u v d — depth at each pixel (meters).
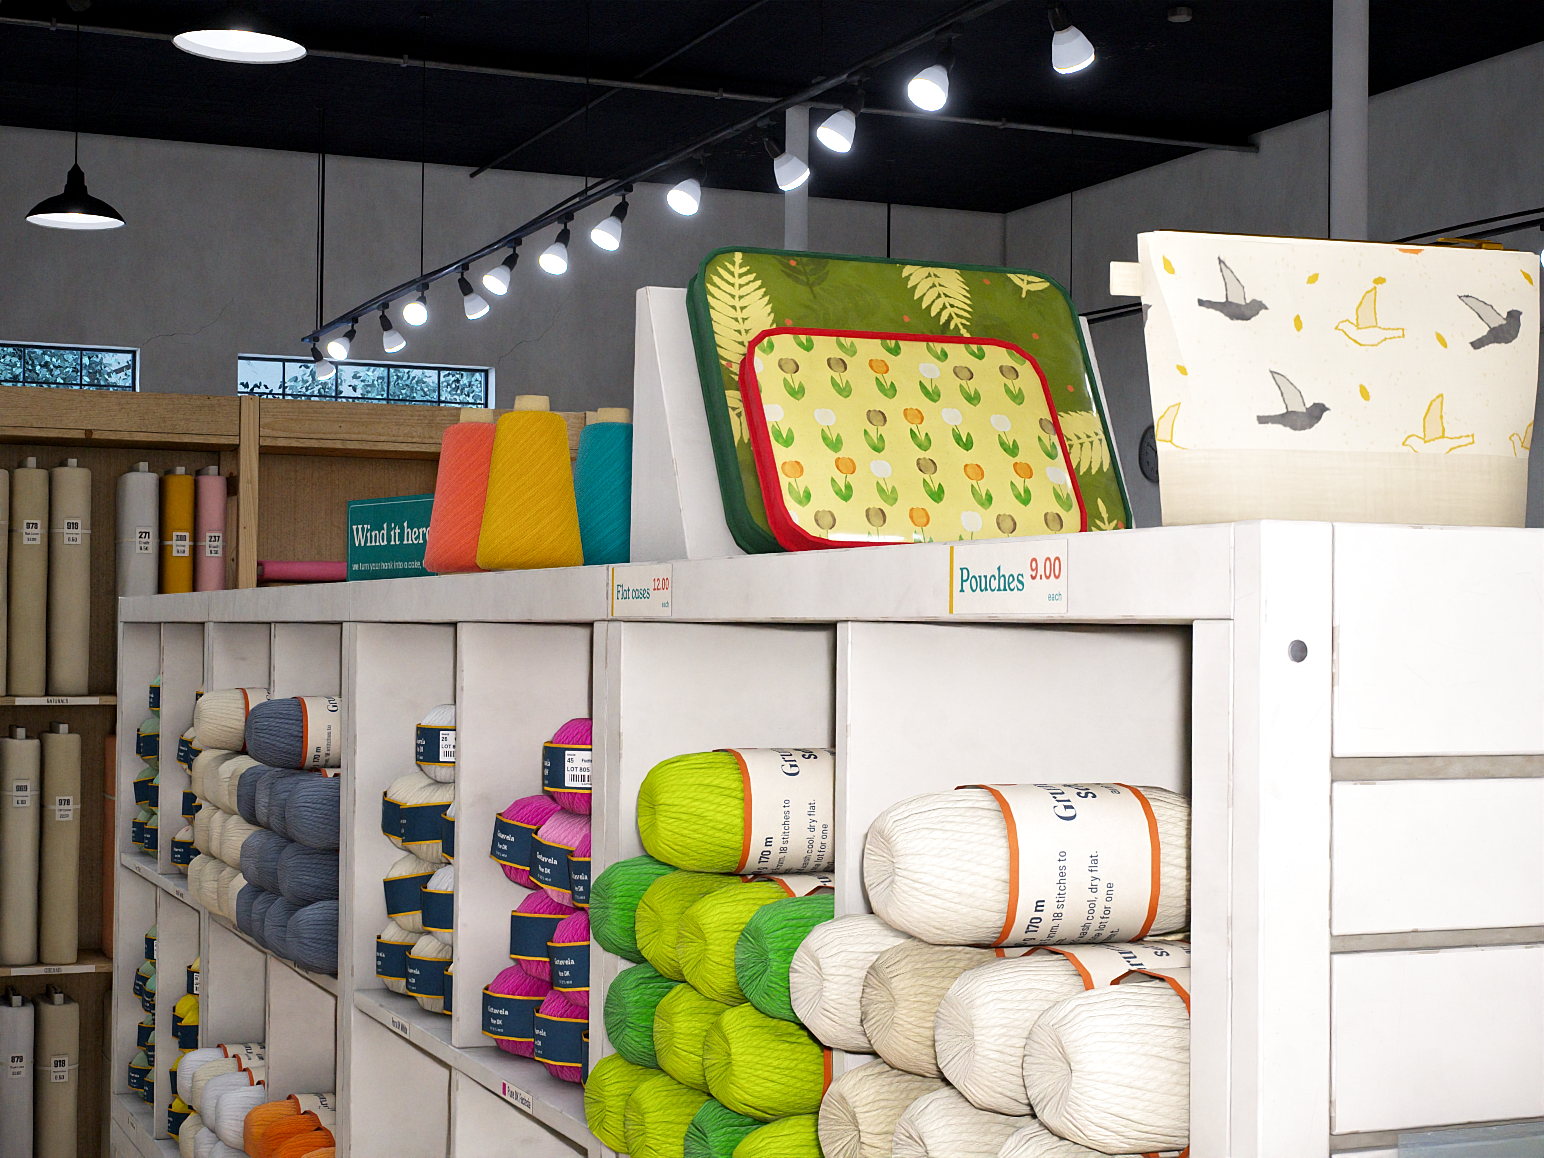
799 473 1.602
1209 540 0.950
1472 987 0.953
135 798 3.479
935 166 13.472
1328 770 0.928
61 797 5.703
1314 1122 0.923
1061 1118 0.972
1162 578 0.981
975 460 1.651
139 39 10.744
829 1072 1.315
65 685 5.728
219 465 6.110
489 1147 1.931
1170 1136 0.974
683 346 1.706
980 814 1.080
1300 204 12.130
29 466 5.724
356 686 2.241
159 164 12.937
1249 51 10.761
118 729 3.598
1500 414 1.182
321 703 2.421
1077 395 1.773
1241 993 0.925
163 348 12.931
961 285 1.786
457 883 1.928
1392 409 1.169
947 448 1.650
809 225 14.435
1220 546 0.943
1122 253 13.680
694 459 1.668
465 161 13.463
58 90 11.782
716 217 14.200
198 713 2.764
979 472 1.645
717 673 1.601
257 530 6.165
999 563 1.106
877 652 1.269
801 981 1.218
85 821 5.988
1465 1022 0.951
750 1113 1.324
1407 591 0.943
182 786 3.268
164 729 3.260
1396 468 1.163
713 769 1.393
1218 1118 0.938
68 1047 5.718
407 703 2.259
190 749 3.103
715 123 12.394
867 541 1.587
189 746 3.109
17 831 5.666
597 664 1.617
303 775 2.394
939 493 1.625
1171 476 1.167
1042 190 14.165
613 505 2.361
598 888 1.539
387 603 2.137
